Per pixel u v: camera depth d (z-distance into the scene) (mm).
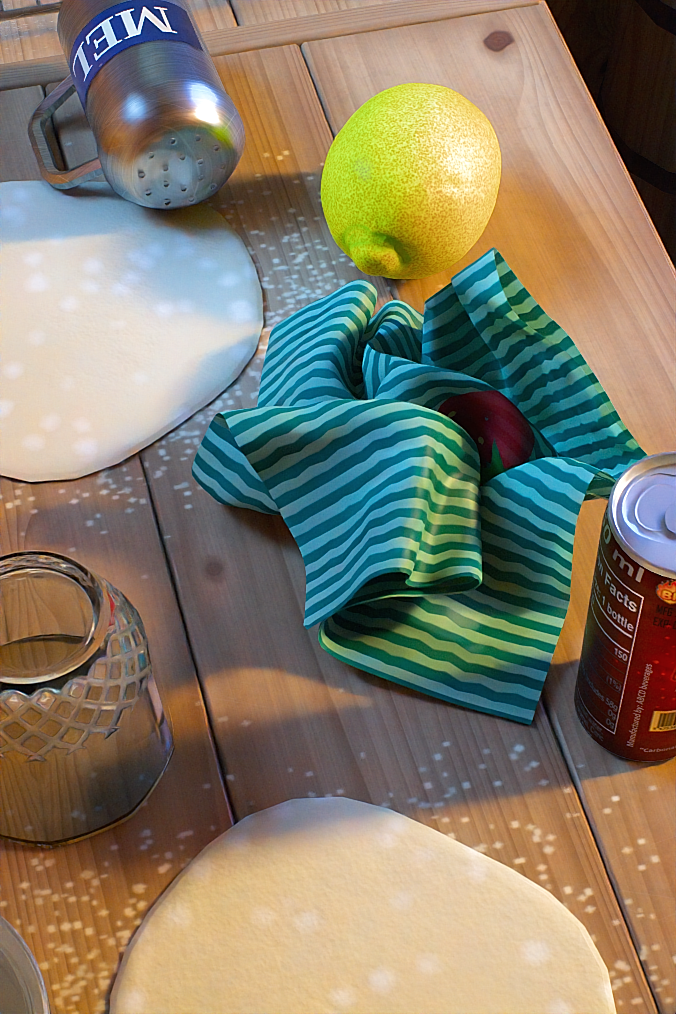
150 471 888
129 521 873
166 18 964
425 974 751
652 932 765
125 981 748
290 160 1000
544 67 1041
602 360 928
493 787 800
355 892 770
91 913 767
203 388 912
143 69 939
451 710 820
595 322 941
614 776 804
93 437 895
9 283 947
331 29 1056
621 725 790
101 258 956
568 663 834
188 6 999
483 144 922
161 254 958
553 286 954
